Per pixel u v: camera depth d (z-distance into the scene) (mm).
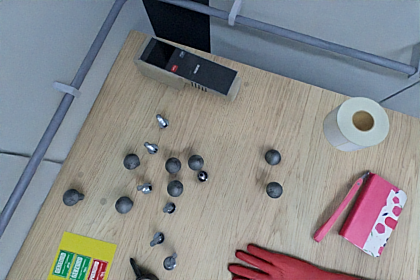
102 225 463
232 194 477
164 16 604
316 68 601
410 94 574
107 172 487
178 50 484
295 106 521
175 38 683
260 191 478
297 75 659
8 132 354
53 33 372
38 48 356
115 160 493
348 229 444
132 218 466
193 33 631
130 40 561
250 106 521
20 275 442
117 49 549
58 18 372
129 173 487
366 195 460
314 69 608
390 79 548
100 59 502
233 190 479
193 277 441
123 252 451
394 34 432
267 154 454
